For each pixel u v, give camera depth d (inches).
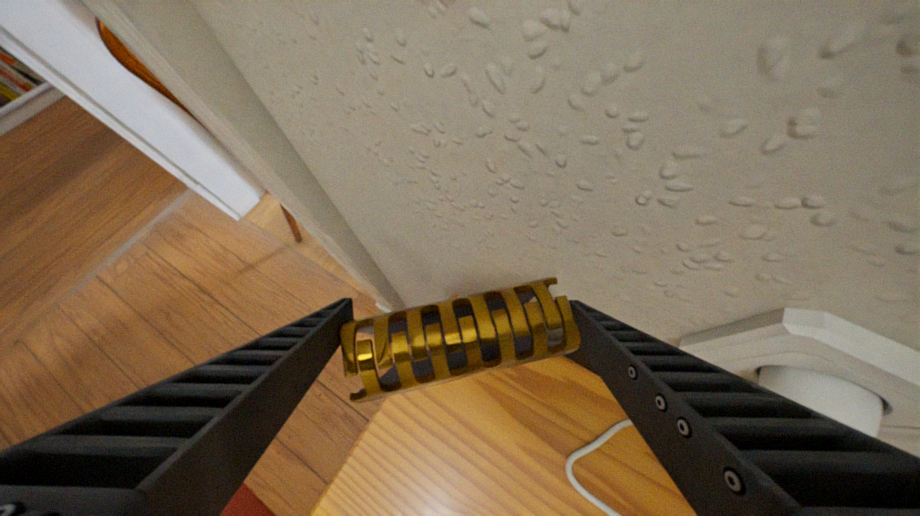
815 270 4.11
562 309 4.41
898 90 2.48
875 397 4.84
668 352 3.50
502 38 3.89
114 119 35.97
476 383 10.21
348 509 8.95
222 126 11.60
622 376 3.39
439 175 7.37
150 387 2.72
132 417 2.42
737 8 2.60
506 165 5.78
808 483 2.02
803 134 3.03
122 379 44.27
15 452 2.06
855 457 2.01
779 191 3.57
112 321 48.26
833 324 4.46
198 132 44.04
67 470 2.16
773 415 2.62
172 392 2.72
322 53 6.08
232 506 36.80
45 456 2.13
